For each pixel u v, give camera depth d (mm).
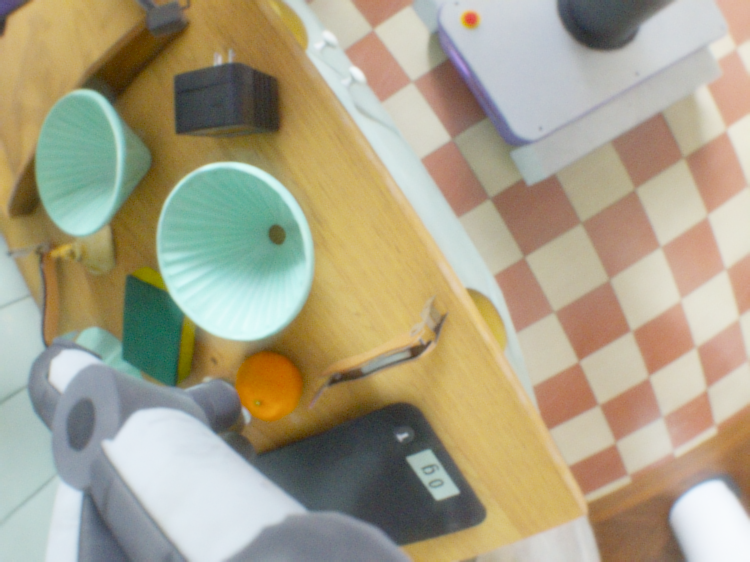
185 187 240
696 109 897
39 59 314
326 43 557
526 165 935
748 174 901
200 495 56
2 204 340
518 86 768
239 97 232
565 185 1057
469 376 324
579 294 1133
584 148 868
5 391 331
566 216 1080
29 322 400
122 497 56
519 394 321
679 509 1212
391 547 55
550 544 765
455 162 1105
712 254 1000
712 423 1140
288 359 339
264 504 59
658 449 1213
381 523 370
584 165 1029
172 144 320
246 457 185
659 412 1175
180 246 265
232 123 234
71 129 268
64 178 282
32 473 314
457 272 510
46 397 80
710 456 1169
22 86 328
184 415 78
